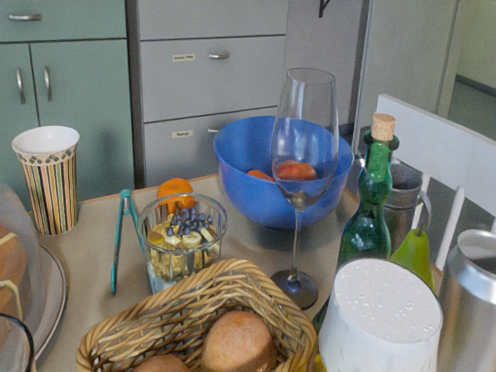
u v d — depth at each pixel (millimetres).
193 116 2129
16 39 1653
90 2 1738
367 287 286
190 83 2055
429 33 2962
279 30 2201
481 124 3664
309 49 2877
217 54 2076
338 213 725
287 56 2810
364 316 264
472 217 2380
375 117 397
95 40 1793
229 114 2212
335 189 602
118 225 605
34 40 1683
